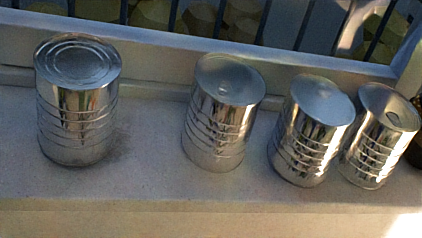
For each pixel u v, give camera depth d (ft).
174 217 2.340
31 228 2.155
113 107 1.641
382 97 2.029
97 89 1.487
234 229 2.529
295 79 1.913
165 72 2.056
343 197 1.980
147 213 2.271
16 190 1.521
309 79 1.952
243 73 1.831
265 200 1.828
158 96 2.096
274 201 1.840
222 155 1.798
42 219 2.130
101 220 2.229
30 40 1.814
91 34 1.864
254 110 1.717
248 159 1.980
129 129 1.898
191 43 2.045
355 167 2.018
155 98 2.099
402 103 2.042
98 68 1.578
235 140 1.764
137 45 1.934
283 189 1.906
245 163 1.955
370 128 1.897
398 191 2.125
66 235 2.245
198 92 1.693
